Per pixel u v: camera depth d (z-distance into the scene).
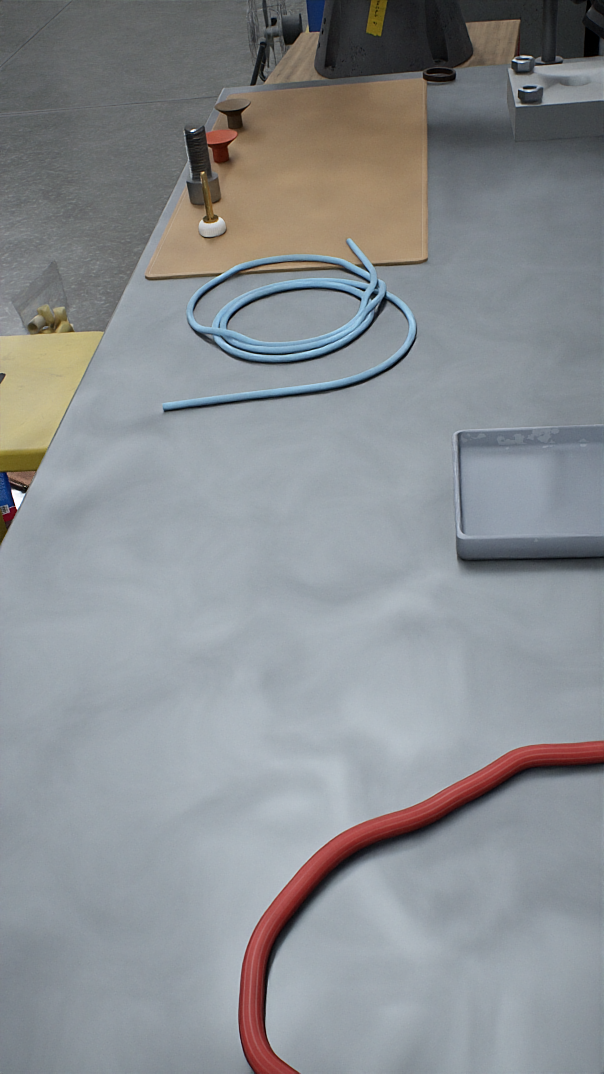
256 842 0.420
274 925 0.382
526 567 0.531
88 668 0.507
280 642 0.507
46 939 0.396
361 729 0.460
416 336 0.728
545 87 0.552
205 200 0.881
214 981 0.376
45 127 4.238
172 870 0.414
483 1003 0.360
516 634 0.495
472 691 0.470
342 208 0.914
